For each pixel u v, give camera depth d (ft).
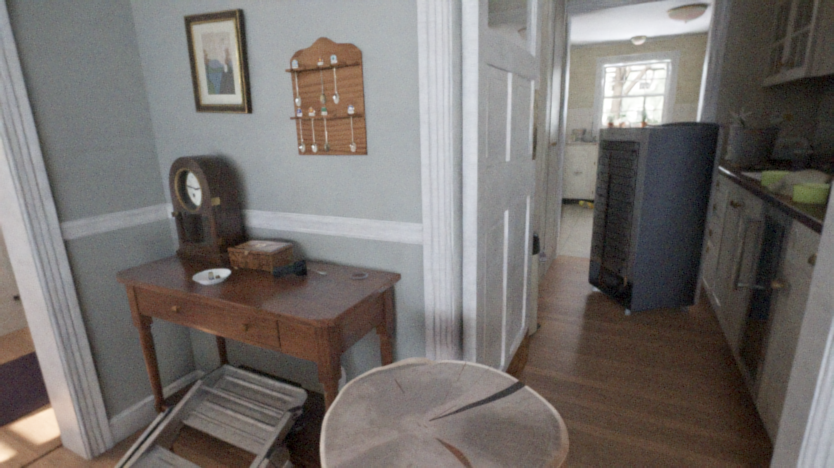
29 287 4.883
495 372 3.002
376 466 2.202
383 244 4.454
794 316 4.561
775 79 8.673
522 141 5.532
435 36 3.645
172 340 6.247
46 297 4.783
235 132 5.043
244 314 3.886
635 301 8.593
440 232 4.067
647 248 8.325
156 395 5.043
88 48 4.966
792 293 4.669
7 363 7.679
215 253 4.826
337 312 3.462
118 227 5.407
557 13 9.612
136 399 5.837
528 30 5.599
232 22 4.583
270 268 4.442
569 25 11.029
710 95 9.978
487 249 4.548
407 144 4.050
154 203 5.833
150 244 5.831
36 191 4.600
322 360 3.546
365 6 3.909
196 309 4.212
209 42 4.819
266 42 4.521
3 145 4.357
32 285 4.832
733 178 7.213
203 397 4.898
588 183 19.997
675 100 19.352
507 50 4.492
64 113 4.810
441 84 3.720
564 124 11.750
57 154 4.784
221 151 5.229
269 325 3.763
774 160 9.228
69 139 4.875
